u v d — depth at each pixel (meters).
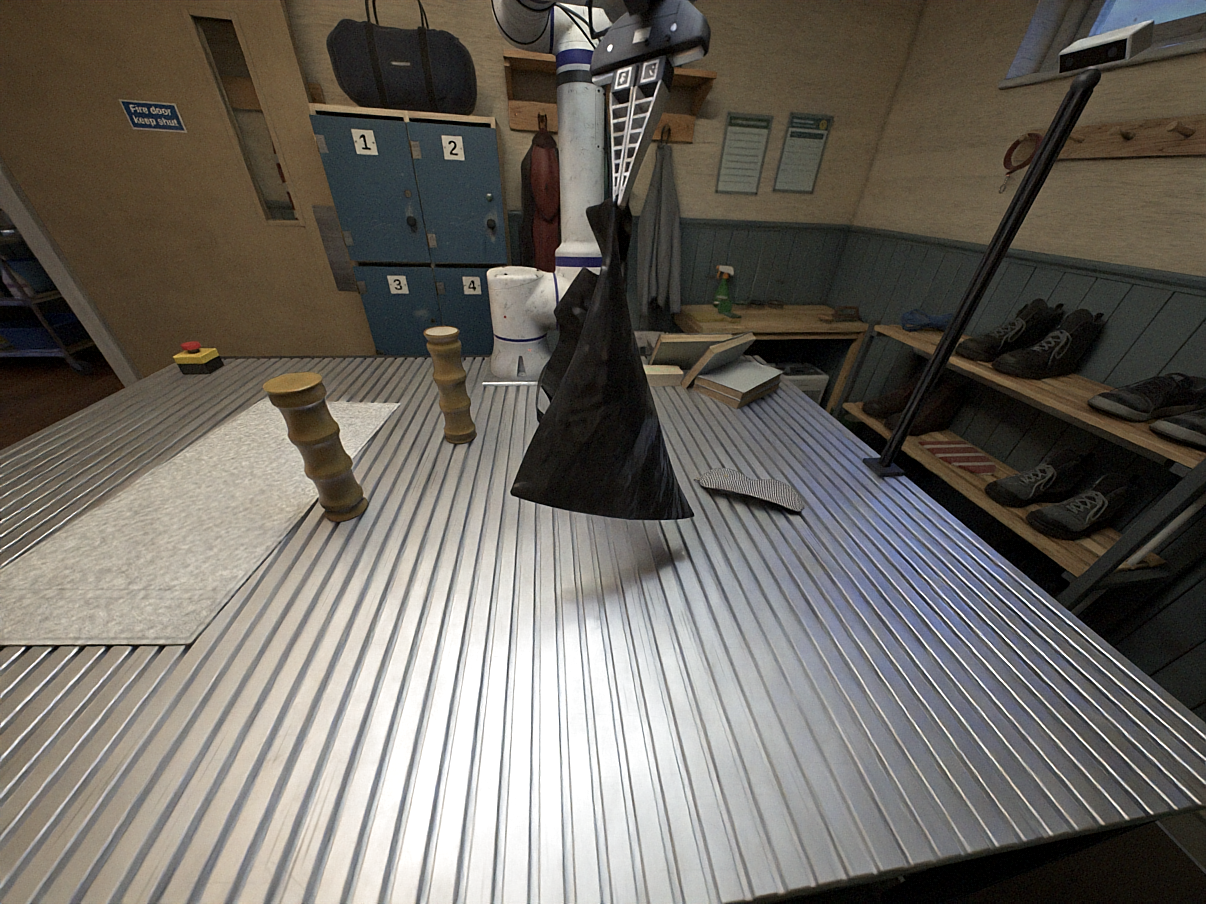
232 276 1.696
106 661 0.489
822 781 0.422
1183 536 1.161
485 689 0.494
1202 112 1.091
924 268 1.881
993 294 1.606
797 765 0.442
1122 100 1.235
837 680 0.511
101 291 1.629
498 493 0.781
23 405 2.612
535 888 0.358
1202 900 0.973
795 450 0.961
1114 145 1.244
